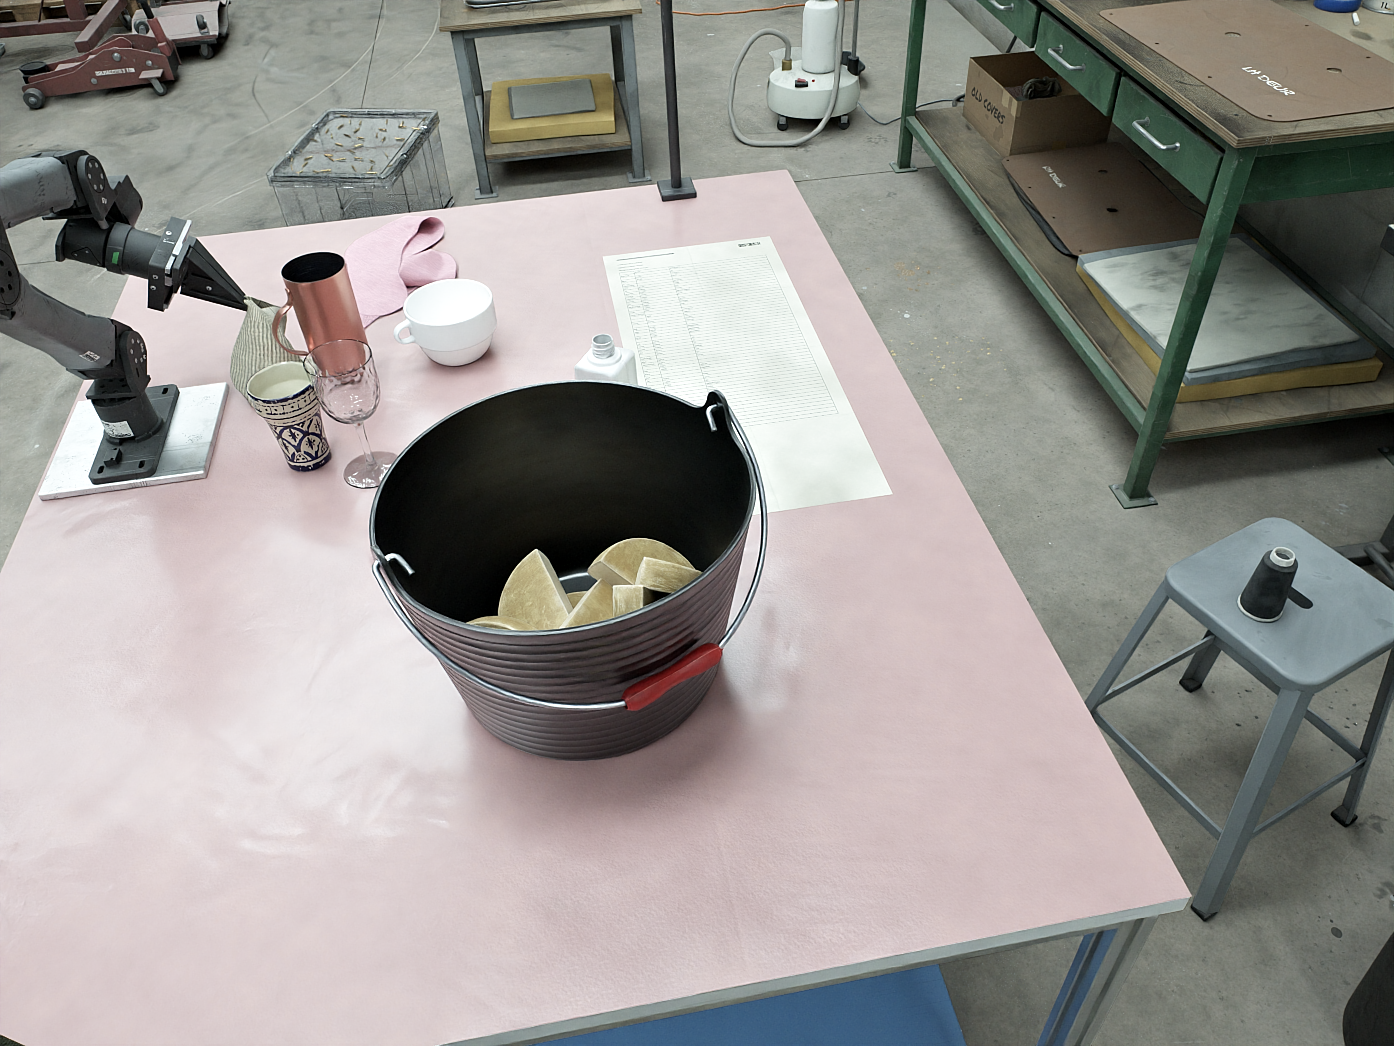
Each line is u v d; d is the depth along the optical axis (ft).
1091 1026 3.467
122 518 4.146
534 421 3.469
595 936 2.829
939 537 3.898
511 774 3.213
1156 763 6.567
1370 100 6.546
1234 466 8.585
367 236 5.771
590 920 2.863
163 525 4.107
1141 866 2.918
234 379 4.625
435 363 4.858
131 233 4.208
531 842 3.042
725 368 4.741
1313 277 9.636
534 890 2.933
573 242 5.653
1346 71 6.896
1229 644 5.147
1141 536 8.035
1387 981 4.889
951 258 11.194
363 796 3.175
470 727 3.347
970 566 3.783
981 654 3.487
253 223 12.387
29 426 9.604
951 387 9.516
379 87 15.408
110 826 3.132
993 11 9.604
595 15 11.446
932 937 2.793
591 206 5.953
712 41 16.300
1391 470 8.479
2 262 3.427
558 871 2.972
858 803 3.095
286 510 4.145
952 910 2.845
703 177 12.837
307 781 3.222
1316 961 5.636
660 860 2.985
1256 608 5.115
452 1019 2.683
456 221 5.881
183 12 16.638
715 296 5.195
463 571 3.498
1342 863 6.038
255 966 2.803
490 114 12.824
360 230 5.845
